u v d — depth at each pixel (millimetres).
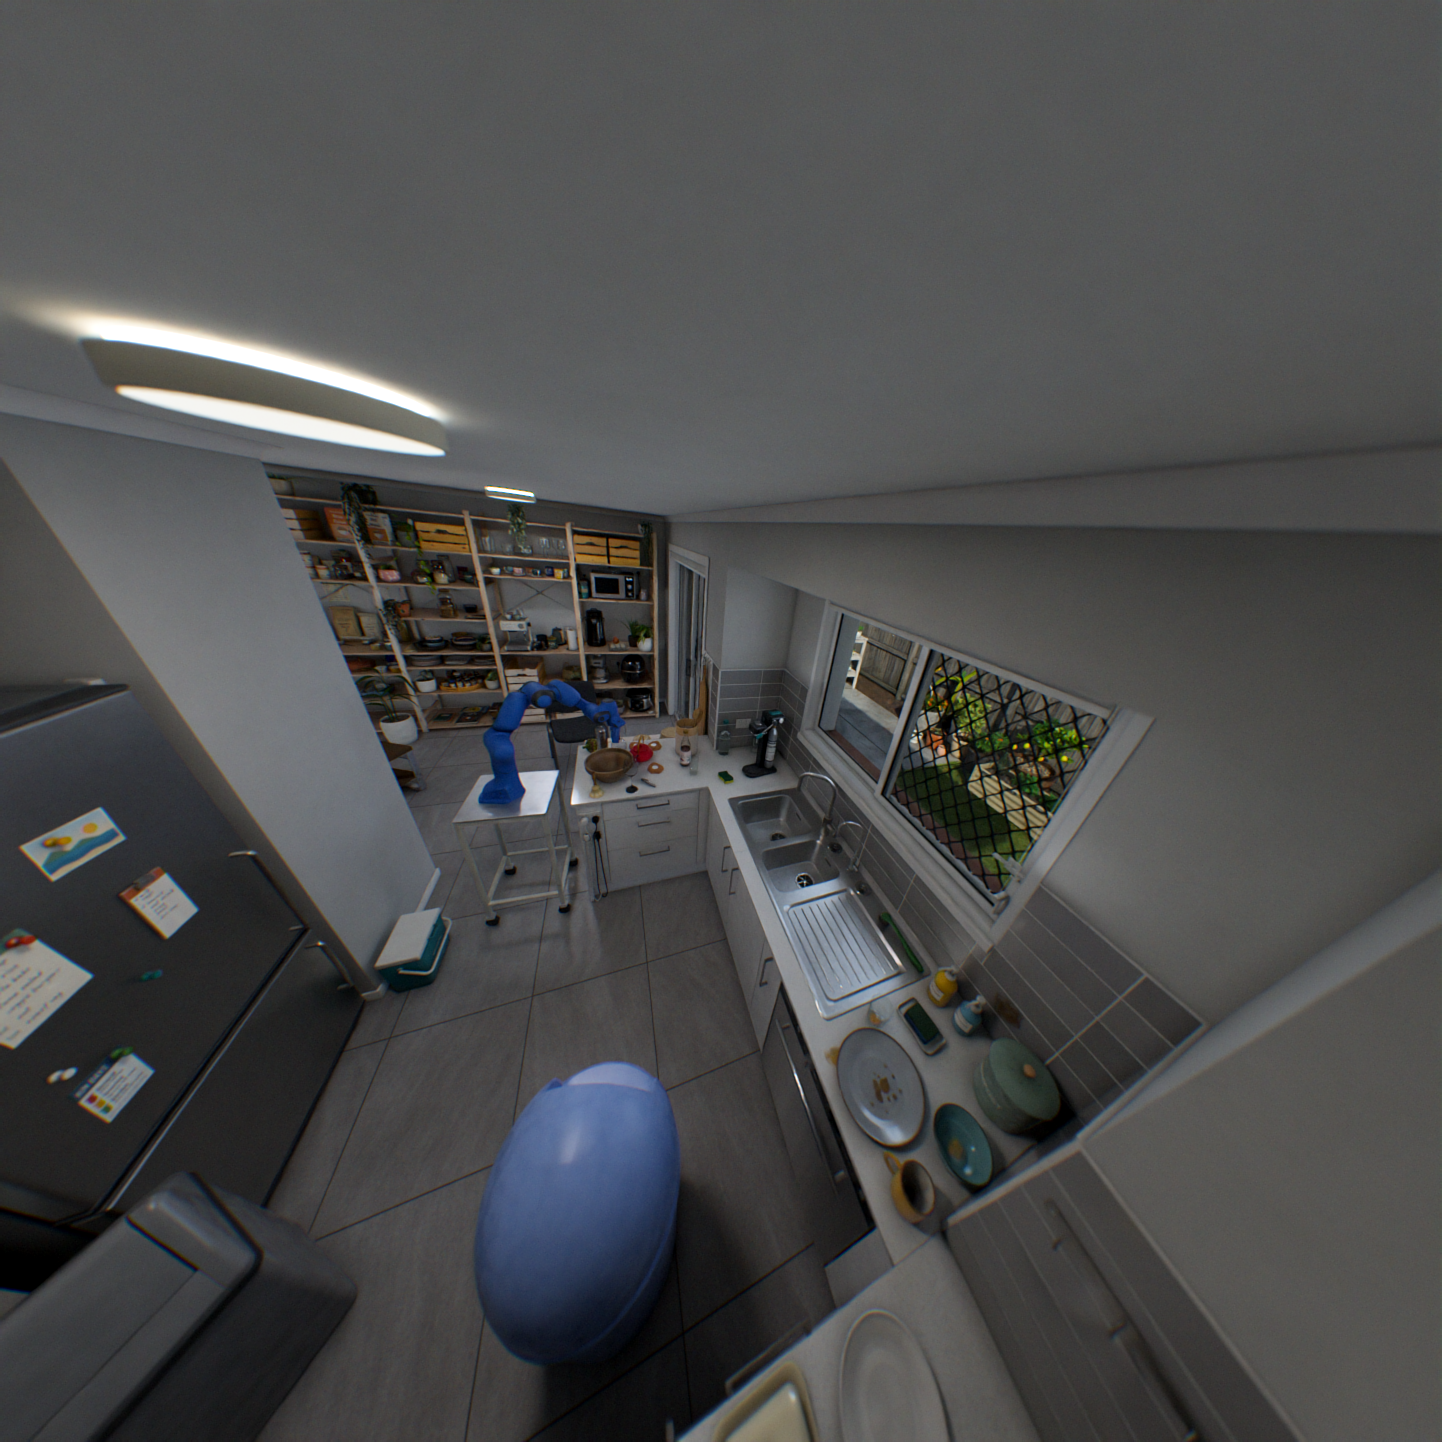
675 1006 1909
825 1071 1074
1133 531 456
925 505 739
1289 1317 374
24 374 633
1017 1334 663
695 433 511
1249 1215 397
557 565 4044
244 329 333
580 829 2086
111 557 920
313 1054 1413
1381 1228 323
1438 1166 297
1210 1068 420
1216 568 394
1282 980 619
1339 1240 344
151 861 974
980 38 93
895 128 115
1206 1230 430
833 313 212
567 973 1987
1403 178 109
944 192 134
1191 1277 444
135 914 933
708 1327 1125
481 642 3772
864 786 1836
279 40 111
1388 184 111
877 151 123
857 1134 961
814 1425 618
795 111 114
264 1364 888
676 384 346
